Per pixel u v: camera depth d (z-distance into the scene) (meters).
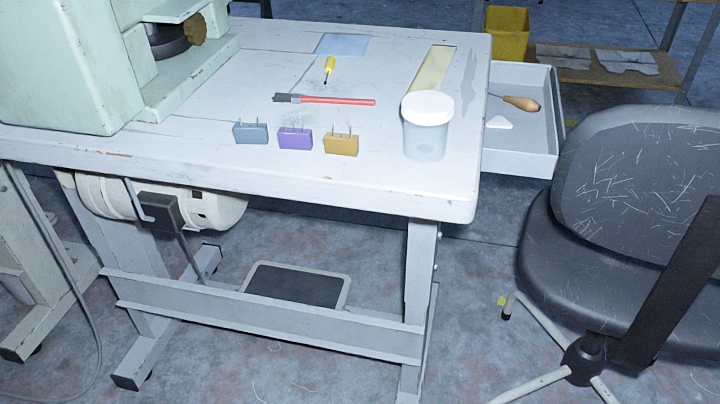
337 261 1.511
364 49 0.851
